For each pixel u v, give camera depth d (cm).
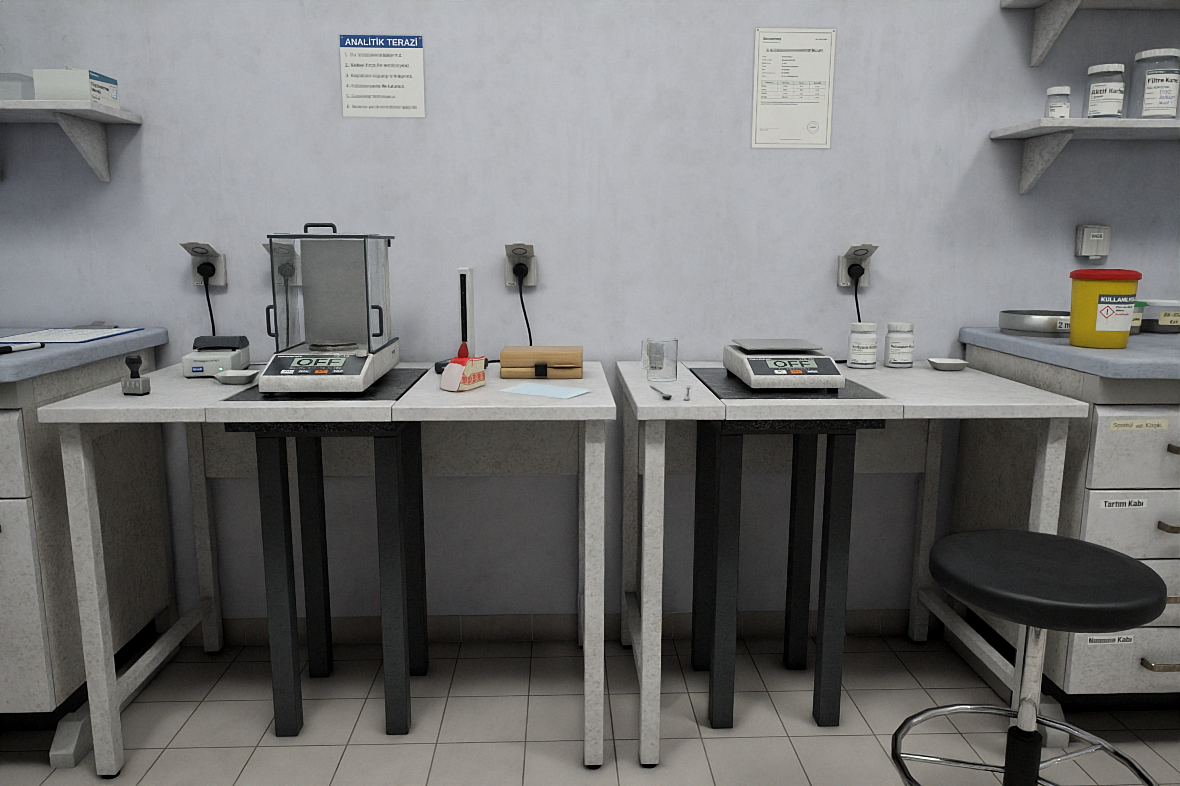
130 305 222.0
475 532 236.3
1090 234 225.7
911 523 240.7
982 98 221.0
